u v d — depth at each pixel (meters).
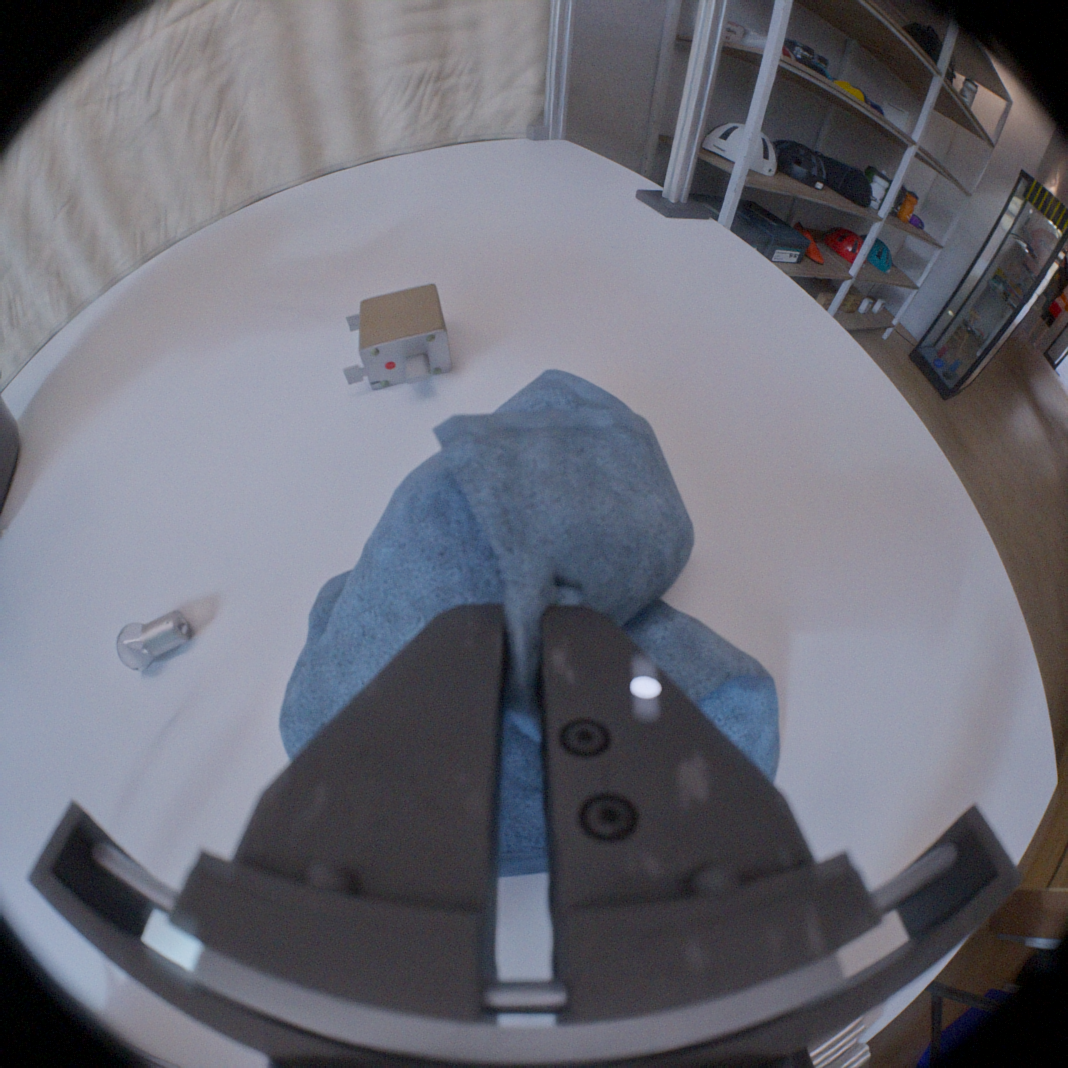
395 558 0.136
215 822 0.111
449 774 0.053
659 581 0.117
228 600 0.154
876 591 0.168
